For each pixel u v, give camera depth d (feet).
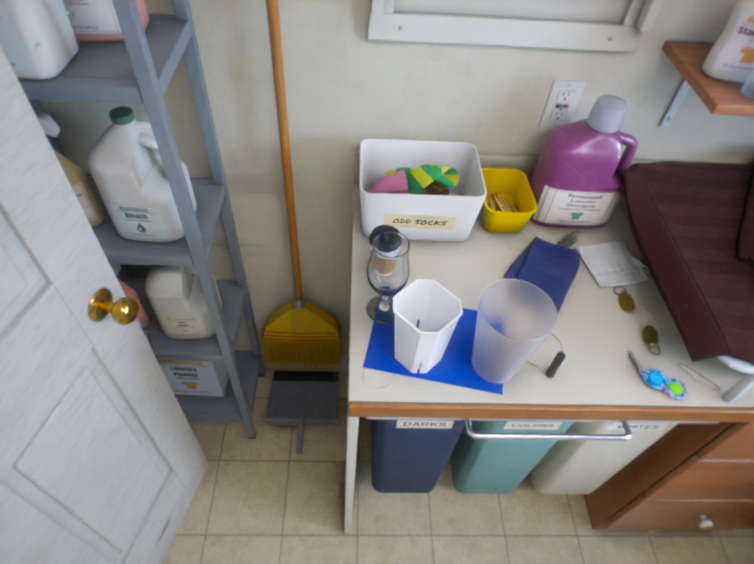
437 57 3.469
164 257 3.561
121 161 3.149
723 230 3.438
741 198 3.669
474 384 3.041
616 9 3.227
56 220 2.647
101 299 3.107
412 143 3.817
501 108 3.763
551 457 4.482
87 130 3.859
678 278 3.138
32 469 2.908
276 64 3.297
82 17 2.779
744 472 3.995
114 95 2.645
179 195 3.144
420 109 3.761
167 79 2.802
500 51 3.443
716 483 4.175
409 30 3.267
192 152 4.018
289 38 3.361
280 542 5.143
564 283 3.533
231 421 5.490
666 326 3.402
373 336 3.221
